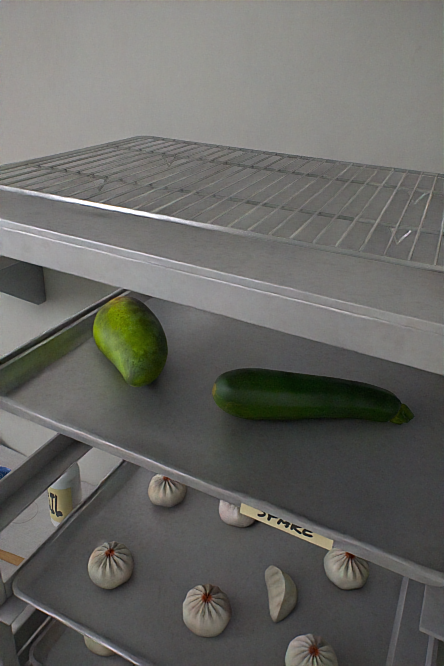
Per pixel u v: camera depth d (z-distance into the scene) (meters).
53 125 0.796
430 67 0.556
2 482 0.609
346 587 0.699
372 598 0.700
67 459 0.687
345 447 0.503
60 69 0.752
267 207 0.442
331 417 0.528
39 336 0.603
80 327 0.651
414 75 0.565
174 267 0.325
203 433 0.509
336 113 0.614
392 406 0.521
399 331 0.280
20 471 0.633
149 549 0.746
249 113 0.658
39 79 0.774
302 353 0.654
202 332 0.687
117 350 0.569
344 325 0.292
